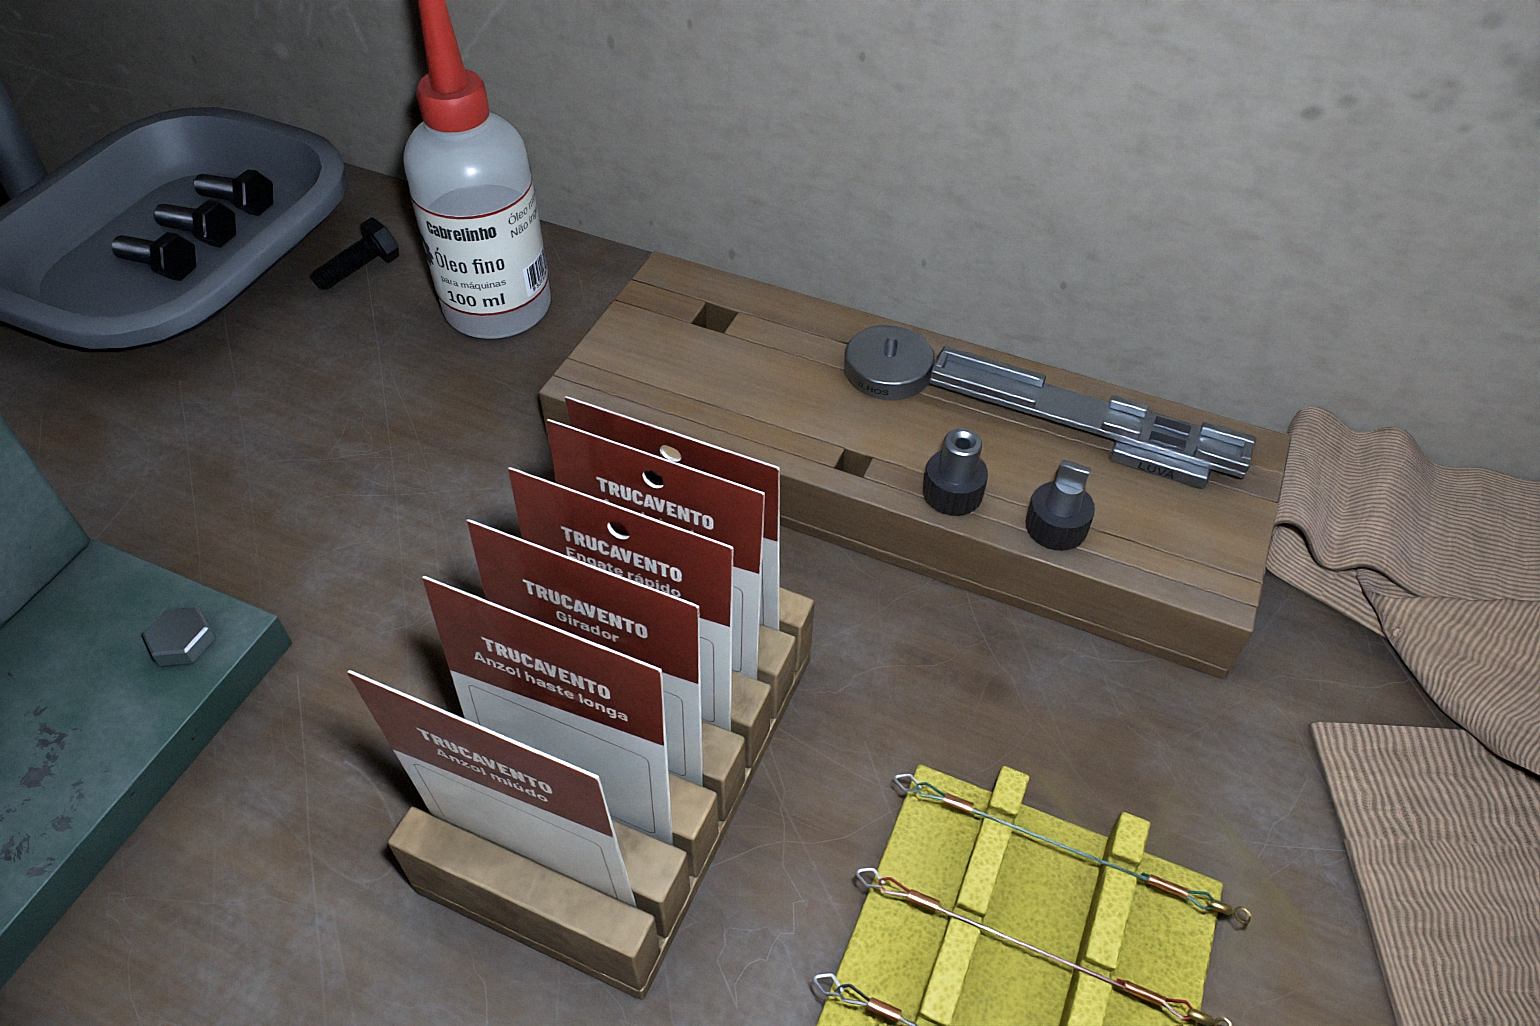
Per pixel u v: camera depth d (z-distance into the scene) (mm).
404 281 491
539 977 305
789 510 397
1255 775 346
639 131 474
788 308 439
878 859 328
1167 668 370
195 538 399
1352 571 392
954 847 325
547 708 275
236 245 499
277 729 352
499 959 308
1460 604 363
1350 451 421
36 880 304
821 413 403
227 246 498
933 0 383
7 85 632
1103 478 385
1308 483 397
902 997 298
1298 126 364
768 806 338
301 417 438
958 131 414
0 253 471
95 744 330
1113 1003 298
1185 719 358
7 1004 299
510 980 305
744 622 313
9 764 326
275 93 548
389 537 401
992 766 347
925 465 388
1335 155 365
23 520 348
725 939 312
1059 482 354
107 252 495
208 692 342
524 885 287
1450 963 307
